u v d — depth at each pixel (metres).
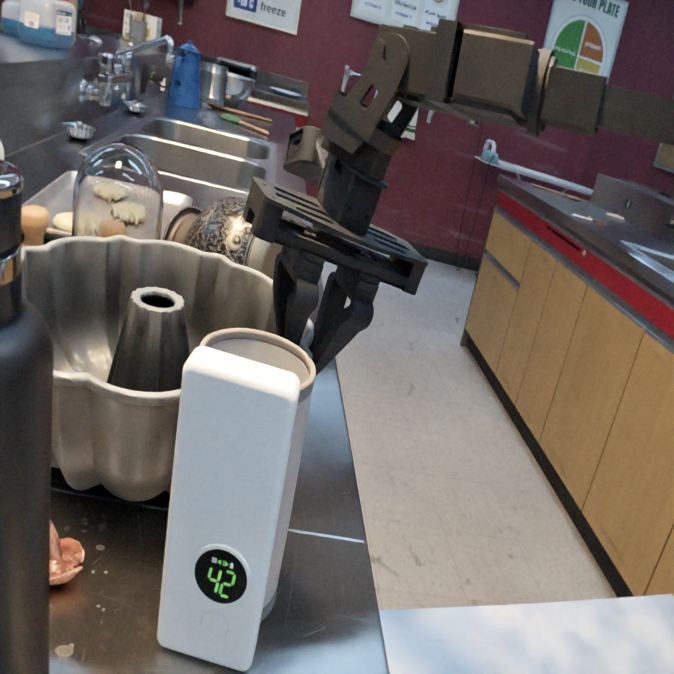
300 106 4.356
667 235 2.816
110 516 0.405
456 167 5.243
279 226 0.413
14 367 0.204
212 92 2.657
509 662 0.564
